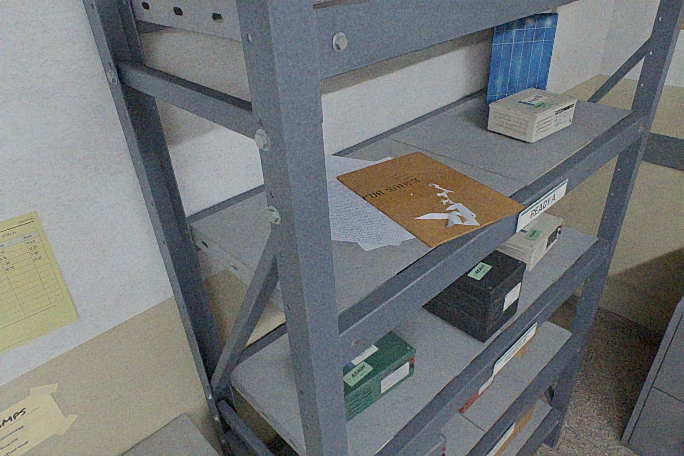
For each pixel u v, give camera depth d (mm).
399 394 991
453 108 1293
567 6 1627
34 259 745
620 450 1896
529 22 1197
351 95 1086
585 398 2103
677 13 1074
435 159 1034
